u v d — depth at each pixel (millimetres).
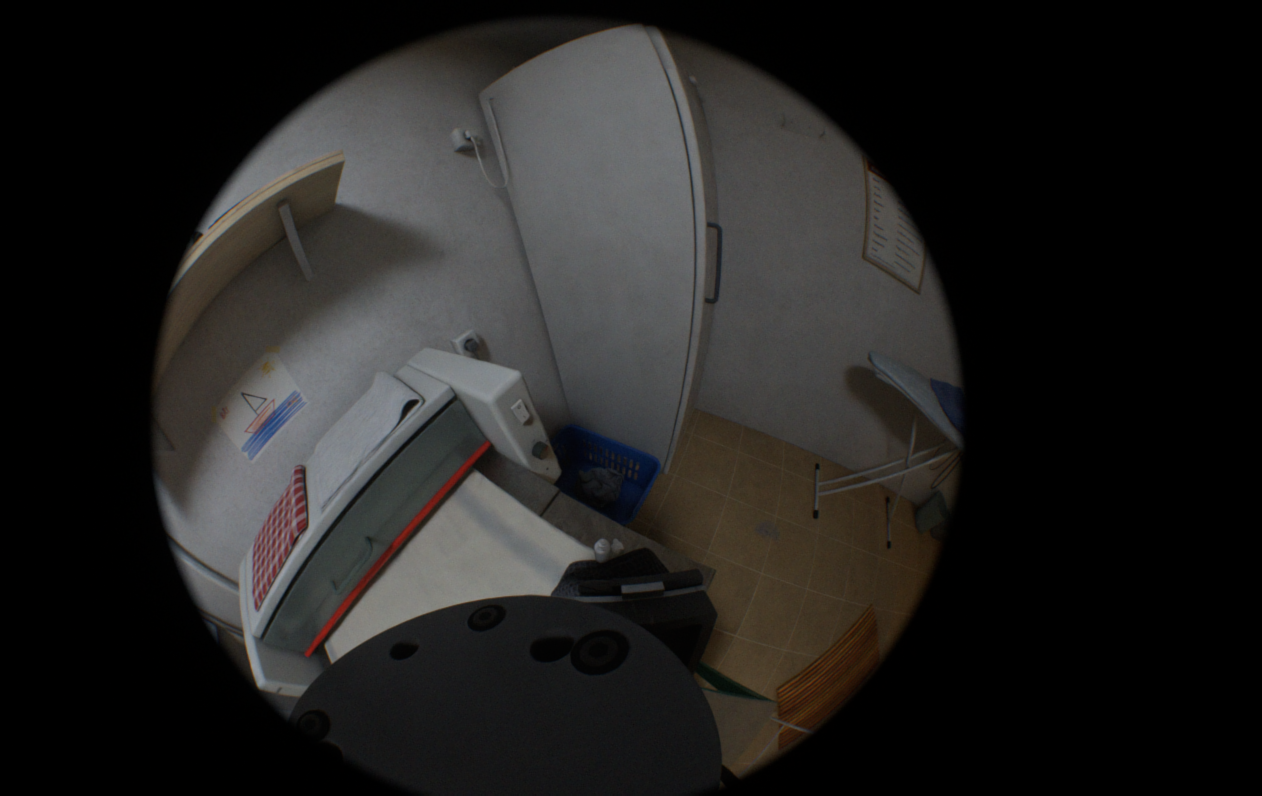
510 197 574
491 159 461
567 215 547
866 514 544
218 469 156
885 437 481
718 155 405
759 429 1225
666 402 861
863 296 342
